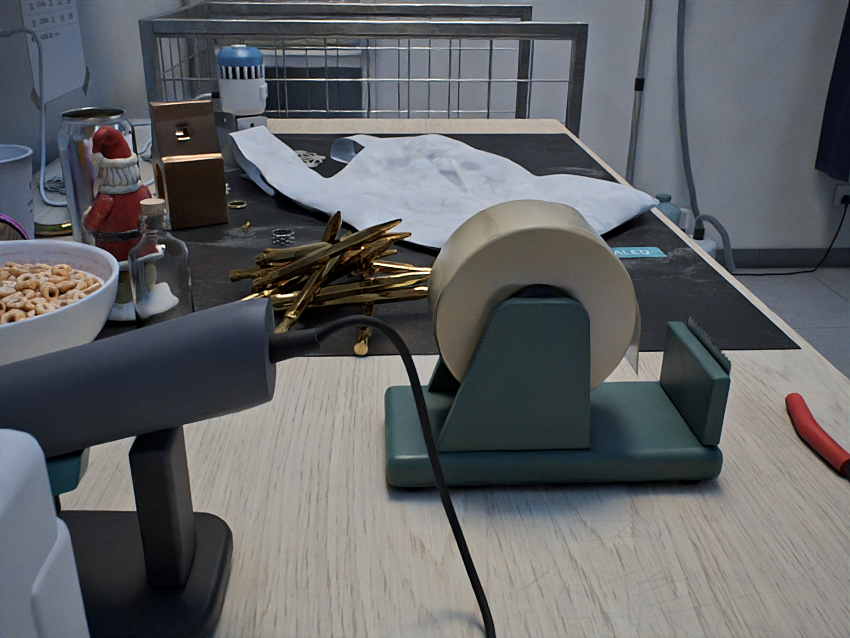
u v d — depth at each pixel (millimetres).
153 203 548
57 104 1163
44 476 204
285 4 1891
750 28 3028
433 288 425
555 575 374
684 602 359
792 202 3306
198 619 326
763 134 3189
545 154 1161
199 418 311
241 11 1892
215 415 311
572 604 357
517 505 421
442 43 2988
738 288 702
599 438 439
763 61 3078
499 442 424
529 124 1373
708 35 3030
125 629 320
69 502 420
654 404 473
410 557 384
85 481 436
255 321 298
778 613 354
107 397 302
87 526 377
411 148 1002
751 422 499
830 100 3043
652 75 3076
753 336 610
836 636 342
